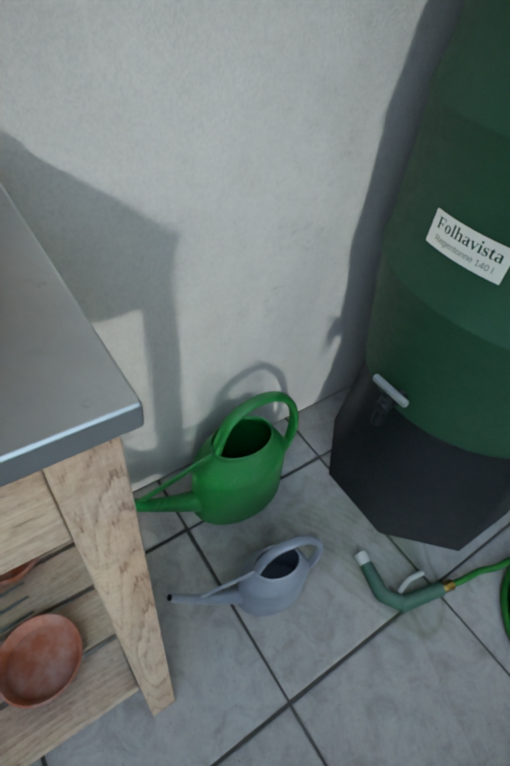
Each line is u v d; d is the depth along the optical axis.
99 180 0.610
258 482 1.018
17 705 0.623
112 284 0.725
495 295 0.628
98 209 0.635
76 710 0.646
